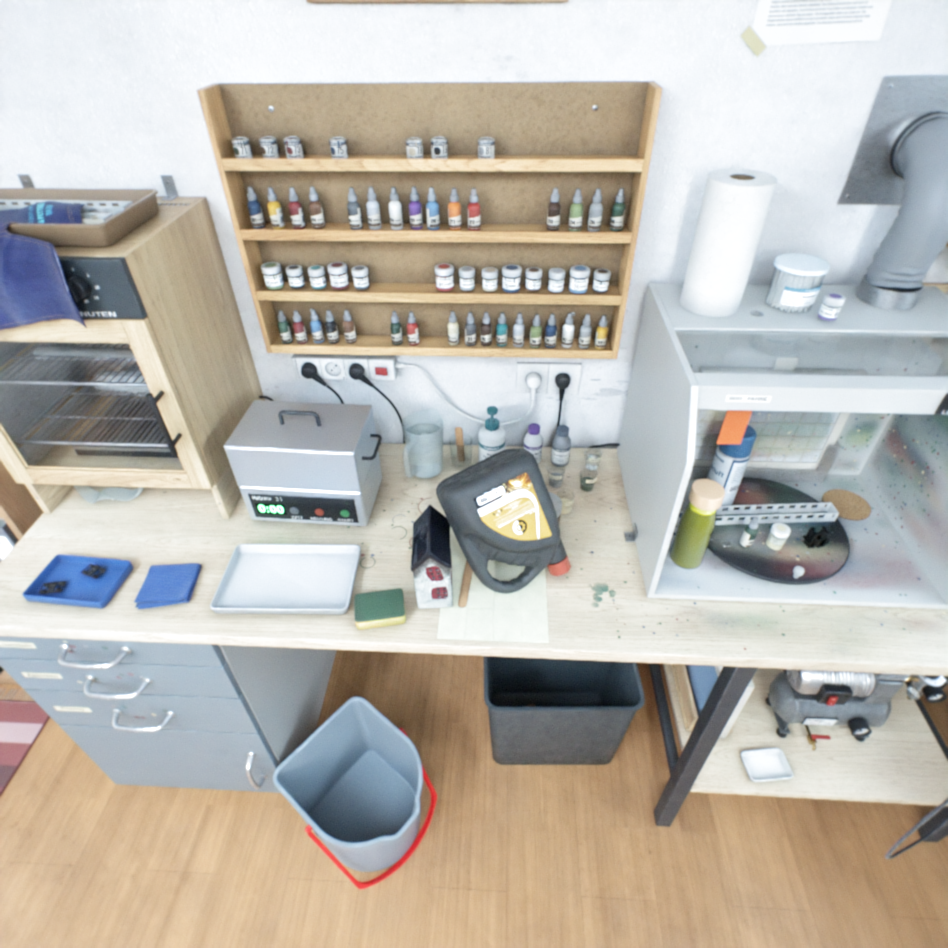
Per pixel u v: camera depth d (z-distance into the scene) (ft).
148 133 3.771
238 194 3.846
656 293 3.940
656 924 4.841
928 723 5.286
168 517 4.482
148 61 3.519
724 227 3.337
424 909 4.935
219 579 4.020
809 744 4.990
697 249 3.524
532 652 3.605
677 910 4.911
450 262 4.180
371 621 3.658
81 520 4.469
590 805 5.529
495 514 3.562
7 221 3.199
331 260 4.218
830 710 4.834
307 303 4.443
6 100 3.696
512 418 5.054
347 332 4.417
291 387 4.971
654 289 3.989
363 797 5.592
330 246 4.153
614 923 4.849
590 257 4.103
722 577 3.934
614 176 3.762
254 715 4.578
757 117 3.533
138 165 3.899
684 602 3.831
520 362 4.681
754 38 3.285
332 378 4.729
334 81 3.531
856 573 3.947
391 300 4.136
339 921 4.880
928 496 3.930
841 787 4.822
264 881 5.100
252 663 4.479
